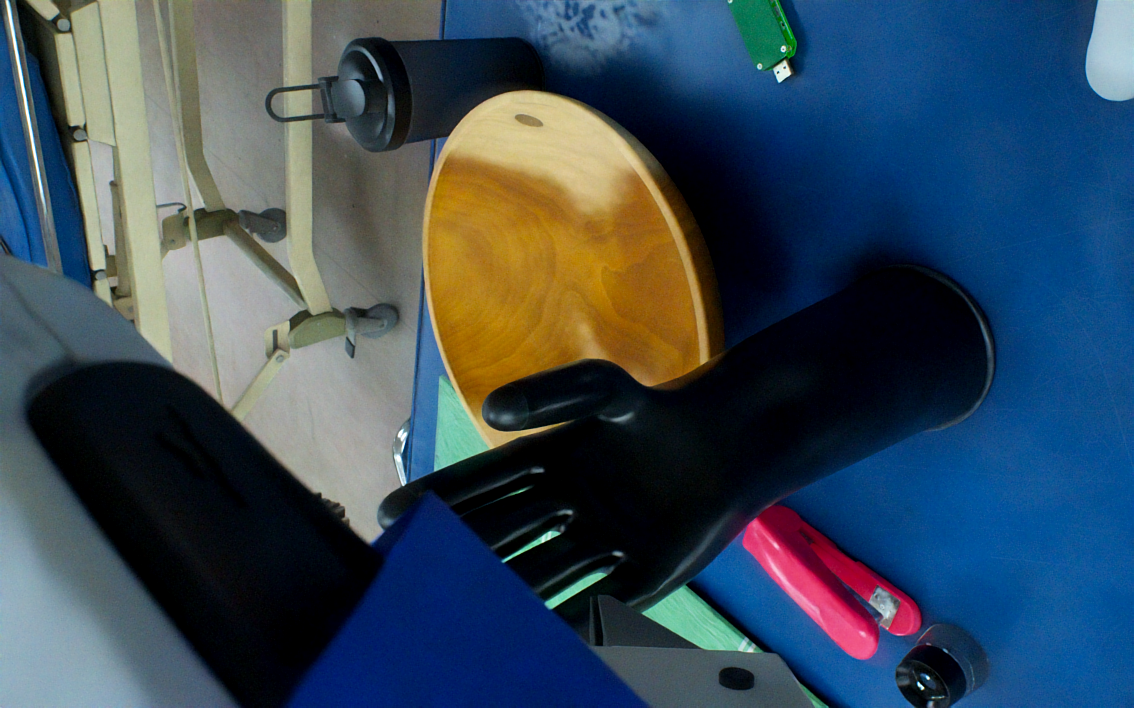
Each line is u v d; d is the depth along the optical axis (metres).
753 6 0.625
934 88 0.556
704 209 0.720
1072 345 0.537
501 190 0.806
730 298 0.724
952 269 0.580
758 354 0.509
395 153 2.462
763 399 0.483
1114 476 0.540
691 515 0.436
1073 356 0.539
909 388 0.530
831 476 0.696
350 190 2.713
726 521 0.443
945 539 0.636
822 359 0.509
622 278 0.790
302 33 2.040
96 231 1.890
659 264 0.751
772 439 0.473
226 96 3.235
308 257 2.363
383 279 2.704
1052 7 0.494
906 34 0.560
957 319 0.563
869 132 0.597
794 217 0.659
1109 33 0.443
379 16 2.342
